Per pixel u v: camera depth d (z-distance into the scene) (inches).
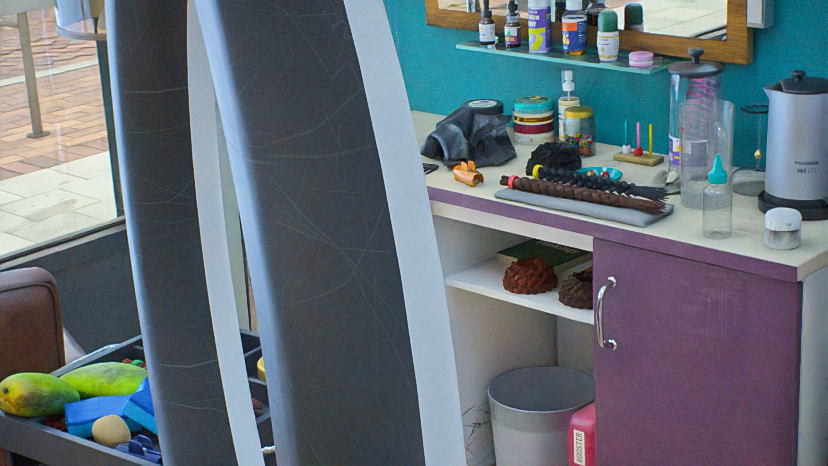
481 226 129.63
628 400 114.49
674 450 112.74
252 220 12.65
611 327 113.69
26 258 146.88
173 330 23.98
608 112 130.41
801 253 102.87
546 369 135.76
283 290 12.36
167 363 24.00
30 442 81.38
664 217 111.60
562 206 113.71
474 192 119.87
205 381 23.86
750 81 119.96
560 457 128.65
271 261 12.42
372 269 12.24
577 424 122.24
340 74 12.54
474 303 130.87
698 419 110.39
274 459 82.10
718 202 114.30
